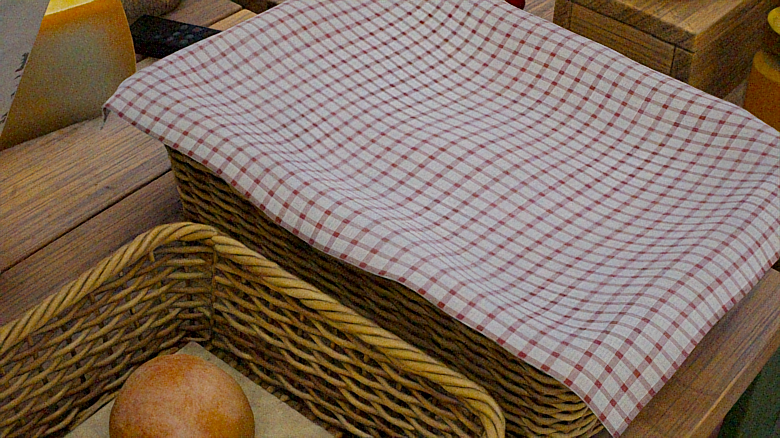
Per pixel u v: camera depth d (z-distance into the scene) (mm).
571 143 699
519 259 610
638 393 531
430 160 674
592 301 571
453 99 733
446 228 630
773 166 648
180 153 724
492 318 544
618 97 717
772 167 648
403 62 764
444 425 572
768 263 595
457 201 651
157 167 824
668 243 607
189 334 696
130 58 863
